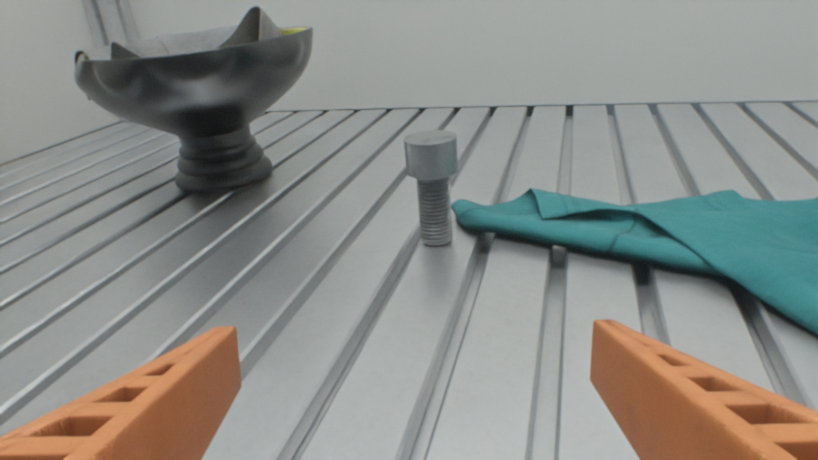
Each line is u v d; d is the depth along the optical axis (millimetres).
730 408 67
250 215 399
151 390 74
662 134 526
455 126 572
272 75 393
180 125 401
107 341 264
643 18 554
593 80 595
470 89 637
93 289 319
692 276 271
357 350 260
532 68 607
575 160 443
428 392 222
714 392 70
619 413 92
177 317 278
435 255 315
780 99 552
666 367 79
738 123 497
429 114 631
